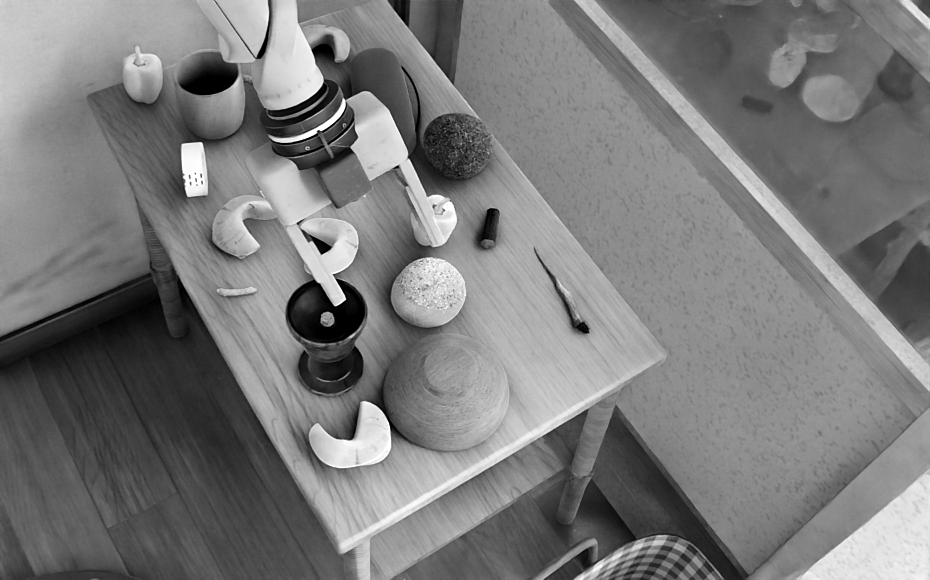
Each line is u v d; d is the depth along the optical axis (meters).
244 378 0.890
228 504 1.311
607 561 1.197
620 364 0.994
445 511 1.206
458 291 0.968
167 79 1.069
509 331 0.986
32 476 1.263
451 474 0.885
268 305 0.939
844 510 1.010
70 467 1.283
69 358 1.372
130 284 1.401
